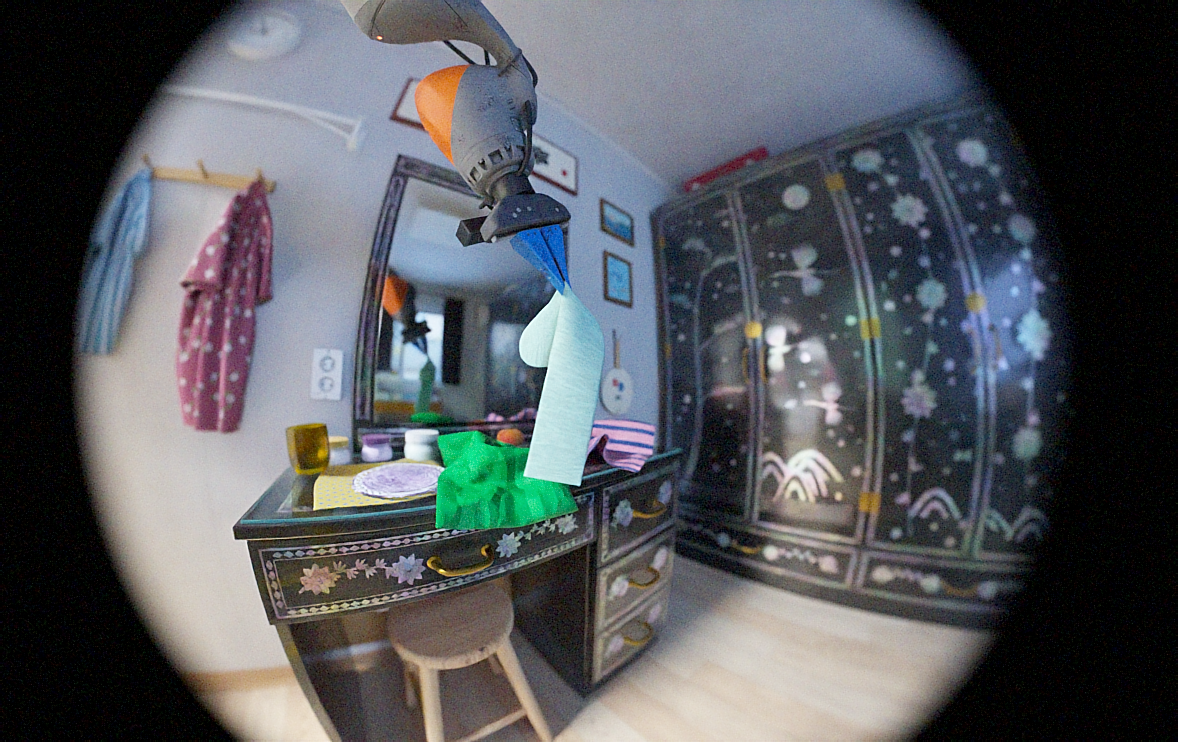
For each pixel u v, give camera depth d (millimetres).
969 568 329
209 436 357
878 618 515
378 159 627
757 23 563
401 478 405
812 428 841
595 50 801
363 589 260
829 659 453
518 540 419
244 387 407
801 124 982
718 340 1168
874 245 669
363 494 336
